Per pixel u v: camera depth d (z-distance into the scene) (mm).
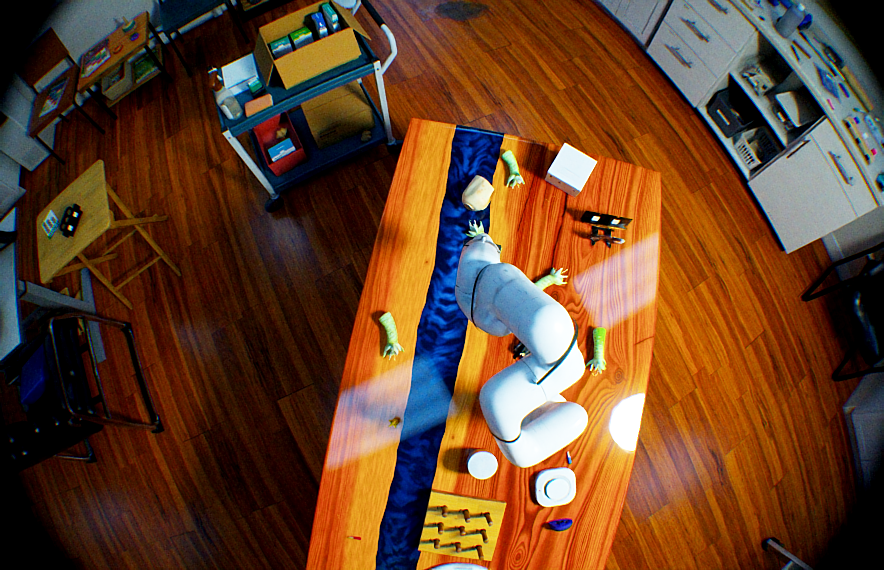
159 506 1569
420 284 1097
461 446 995
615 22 2354
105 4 1683
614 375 1041
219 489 1618
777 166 1666
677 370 1785
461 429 1006
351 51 1318
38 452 855
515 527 940
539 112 2121
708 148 2104
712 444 1688
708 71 1797
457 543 890
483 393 627
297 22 1339
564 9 2366
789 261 1935
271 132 1890
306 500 1627
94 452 1608
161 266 1888
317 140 1791
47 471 1544
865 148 1119
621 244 1132
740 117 2016
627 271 1112
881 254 1507
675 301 1870
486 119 2102
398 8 2336
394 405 1019
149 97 2185
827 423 1680
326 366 1783
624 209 1159
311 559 905
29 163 1978
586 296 1093
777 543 1429
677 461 1673
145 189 2003
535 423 762
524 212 1151
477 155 1194
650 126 2124
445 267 1109
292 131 1890
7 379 1465
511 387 608
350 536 928
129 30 1781
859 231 1643
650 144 2091
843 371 1759
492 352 1055
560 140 2078
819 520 1513
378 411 1015
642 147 2084
